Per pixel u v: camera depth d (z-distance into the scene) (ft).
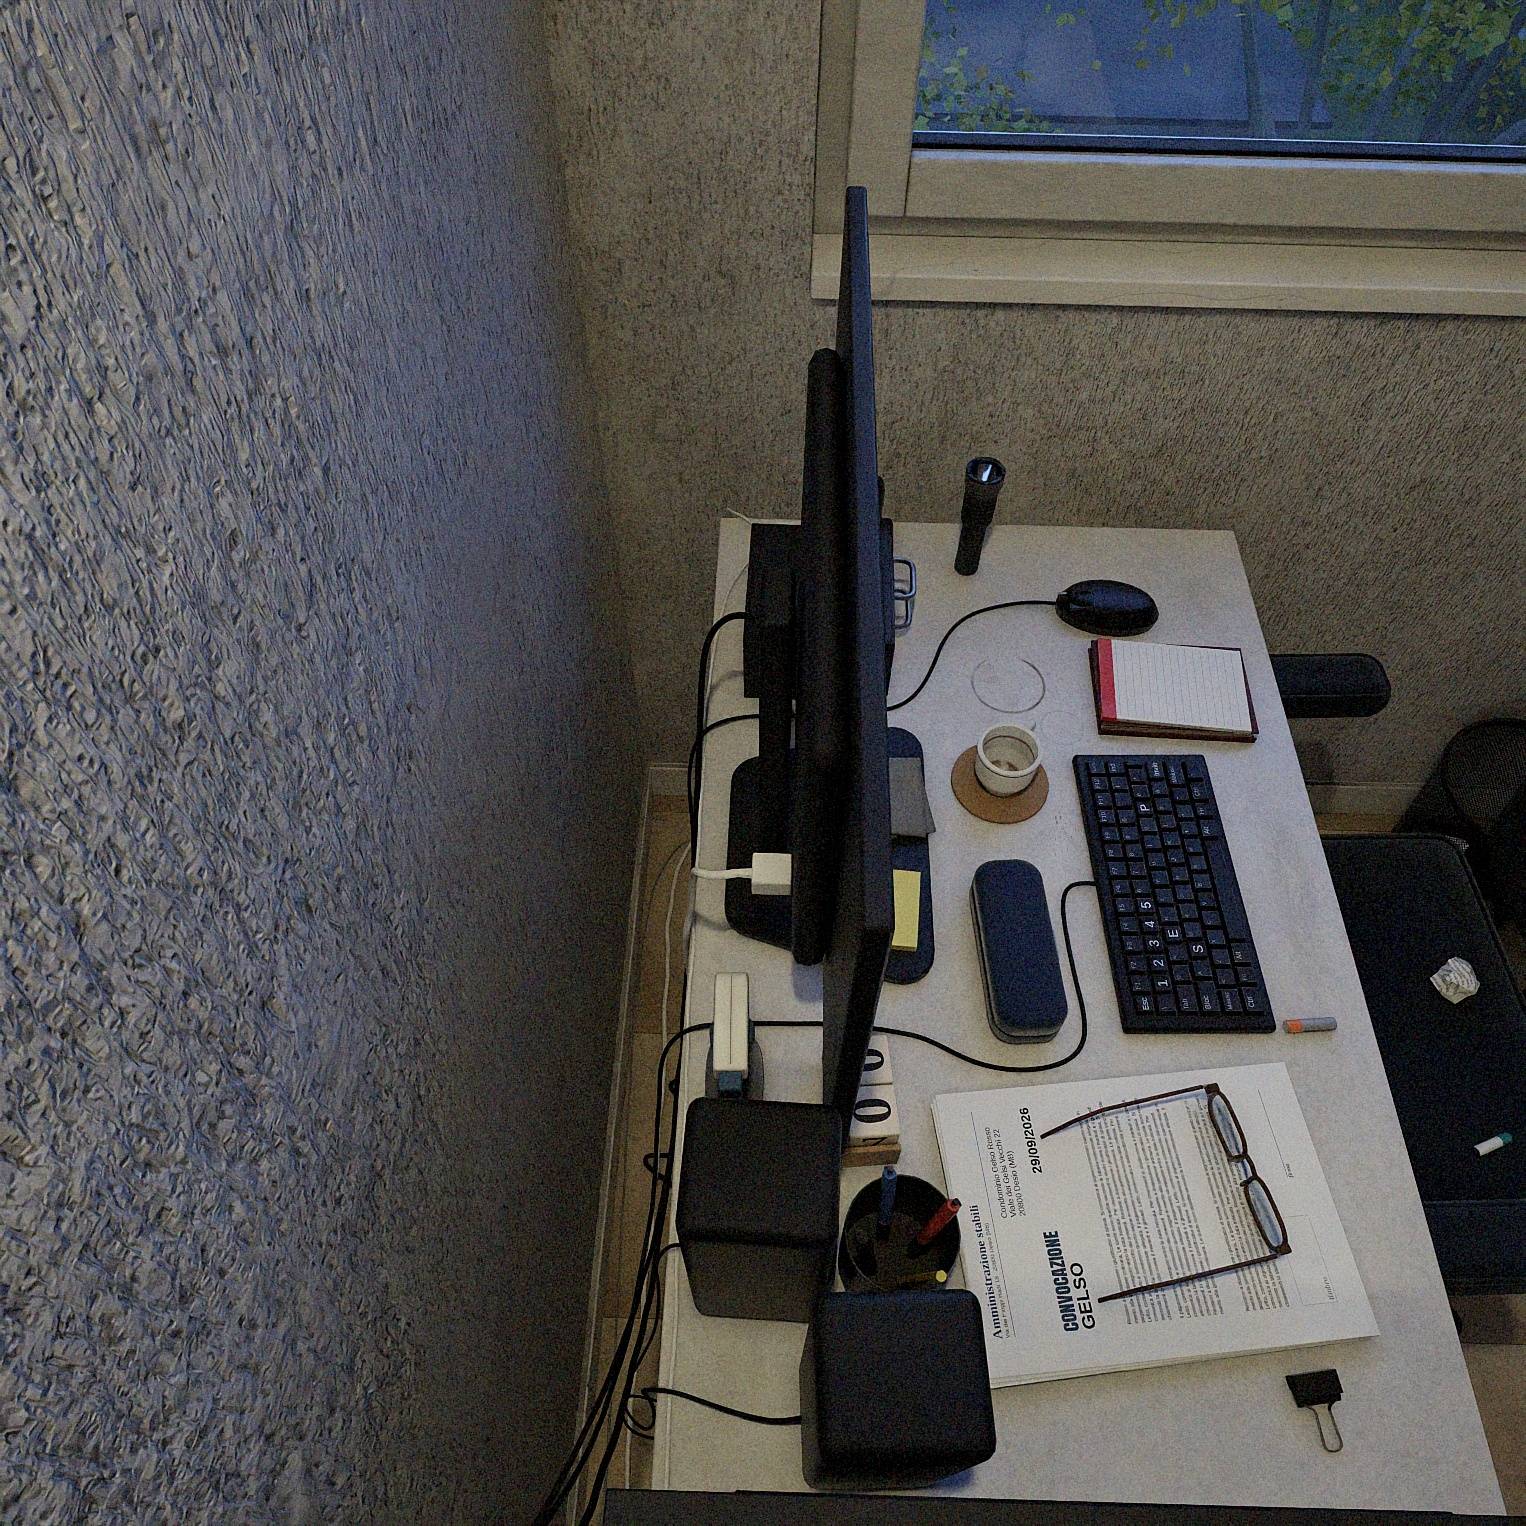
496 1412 3.214
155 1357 1.406
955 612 4.183
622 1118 5.559
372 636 2.084
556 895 3.906
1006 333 4.128
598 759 4.760
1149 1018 3.269
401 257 2.183
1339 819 6.558
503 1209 3.244
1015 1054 3.249
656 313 4.103
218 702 1.524
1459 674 5.599
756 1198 2.201
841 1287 2.903
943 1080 3.206
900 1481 2.429
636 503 4.847
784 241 3.864
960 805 3.716
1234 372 4.232
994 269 3.923
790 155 3.626
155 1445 1.412
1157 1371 2.799
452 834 2.632
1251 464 4.580
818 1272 2.346
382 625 2.133
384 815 2.168
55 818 1.180
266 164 1.608
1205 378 4.258
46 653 1.163
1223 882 3.491
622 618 5.329
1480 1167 3.963
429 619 2.418
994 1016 3.212
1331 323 4.054
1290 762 3.818
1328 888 3.552
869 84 3.547
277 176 1.647
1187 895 3.466
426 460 2.374
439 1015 2.565
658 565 5.146
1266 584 5.132
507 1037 3.240
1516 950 6.102
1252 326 4.074
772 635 2.650
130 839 1.317
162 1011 1.395
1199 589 4.254
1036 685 3.995
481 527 2.814
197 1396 1.516
